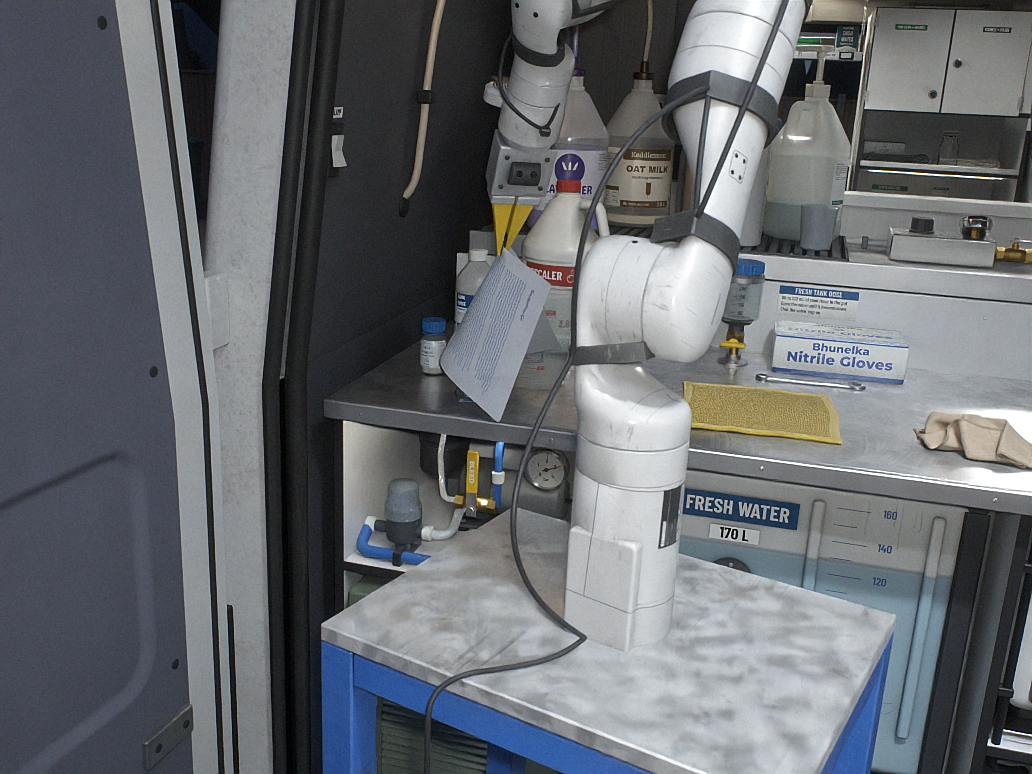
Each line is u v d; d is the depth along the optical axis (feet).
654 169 6.739
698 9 2.696
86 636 3.819
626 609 2.733
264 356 4.586
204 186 50.507
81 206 3.453
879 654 2.867
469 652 2.730
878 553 4.711
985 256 6.354
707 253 2.511
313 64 4.297
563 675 2.644
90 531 3.761
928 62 14.483
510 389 4.521
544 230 5.722
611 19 7.095
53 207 3.337
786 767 2.324
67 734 3.791
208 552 4.498
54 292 3.392
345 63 4.580
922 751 4.884
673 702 2.550
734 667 2.716
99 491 3.777
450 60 5.843
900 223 6.899
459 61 5.990
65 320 3.456
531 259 5.763
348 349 5.396
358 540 5.268
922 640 4.730
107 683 3.969
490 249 6.487
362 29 4.663
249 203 4.407
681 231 2.509
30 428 3.375
